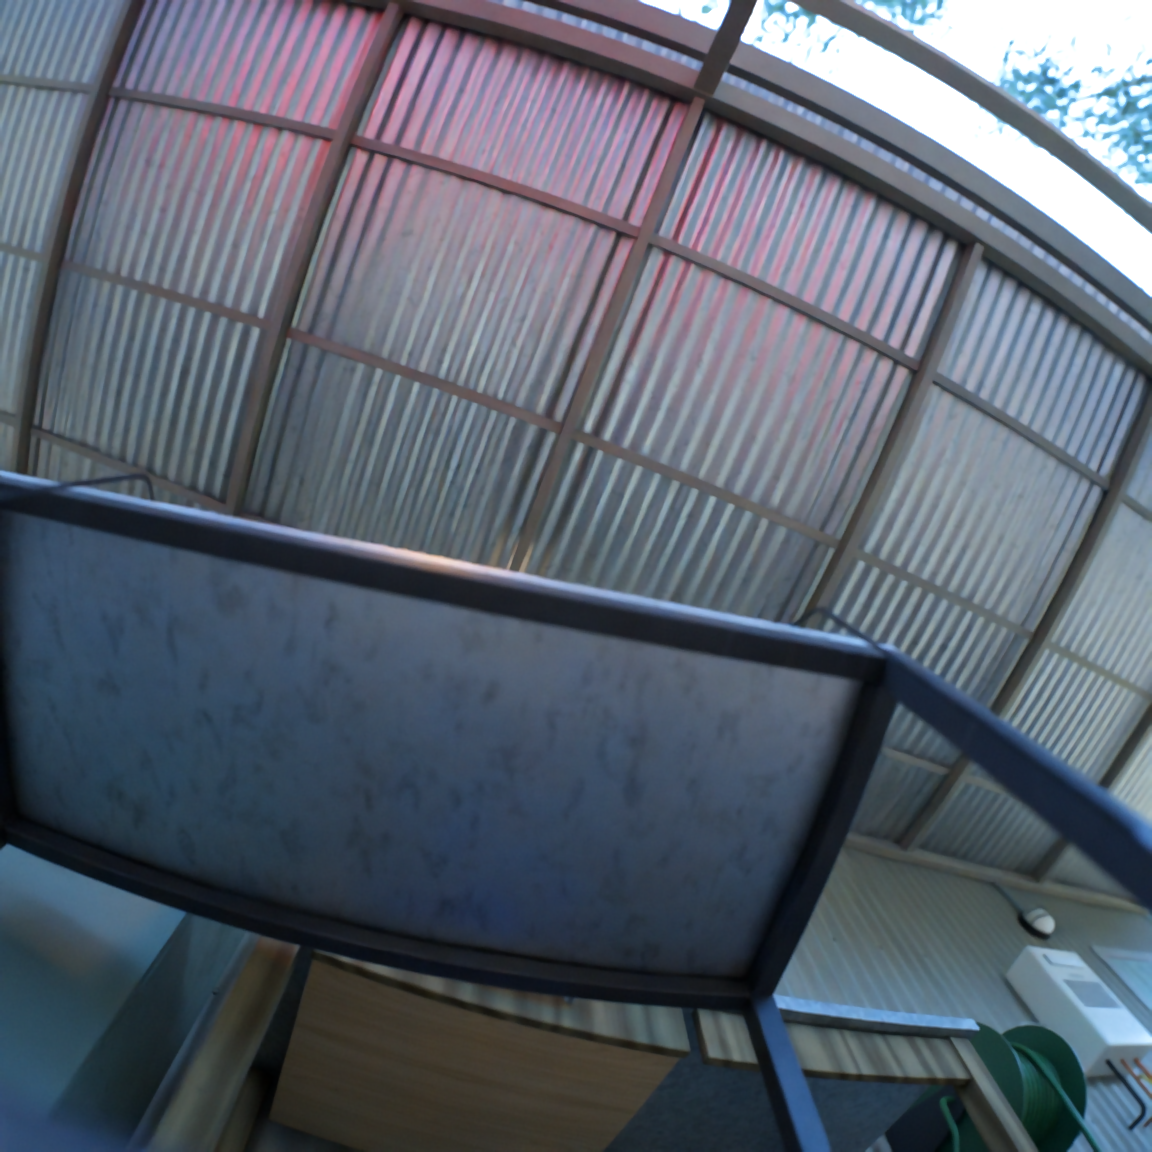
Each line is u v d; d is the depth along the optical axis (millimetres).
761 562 2474
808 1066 768
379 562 566
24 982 562
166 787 651
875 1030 872
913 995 1795
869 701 600
